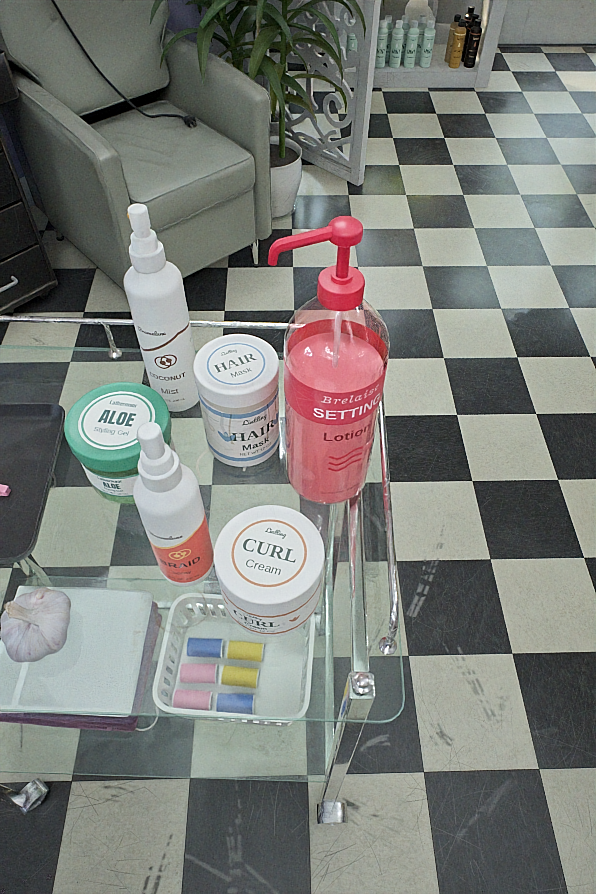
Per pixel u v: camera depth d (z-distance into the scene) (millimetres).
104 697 943
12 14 1636
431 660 1386
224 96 1833
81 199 1793
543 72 3251
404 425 1796
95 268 2219
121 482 582
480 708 1326
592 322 2073
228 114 1865
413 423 1801
